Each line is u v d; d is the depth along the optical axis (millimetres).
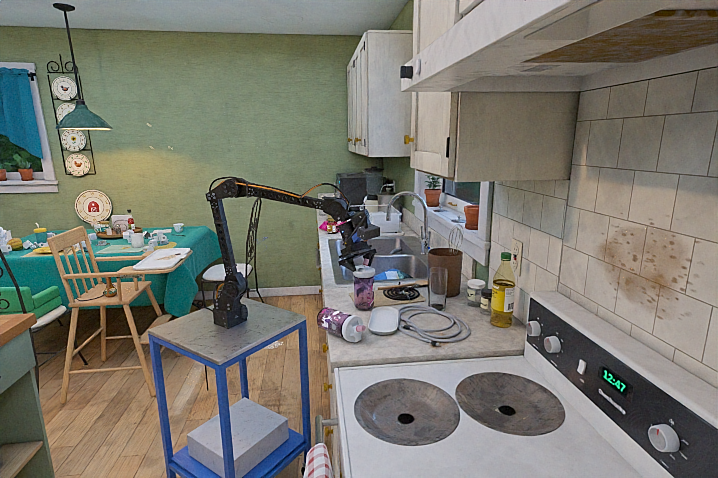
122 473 1964
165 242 3152
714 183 714
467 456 833
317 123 3815
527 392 1065
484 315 1439
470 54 569
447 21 1041
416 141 1406
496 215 1542
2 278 2799
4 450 1536
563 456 833
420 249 2295
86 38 3454
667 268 812
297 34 3625
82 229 2643
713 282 722
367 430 906
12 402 1535
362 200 3503
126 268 2420
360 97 2837
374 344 1242
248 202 3910
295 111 3769
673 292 801
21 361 1444
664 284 820
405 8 2866
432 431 938
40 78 3484
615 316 955
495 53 561
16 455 1510
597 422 901
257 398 2507
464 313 1457
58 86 3489
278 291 4132
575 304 1069
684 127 766
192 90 3633
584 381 932
